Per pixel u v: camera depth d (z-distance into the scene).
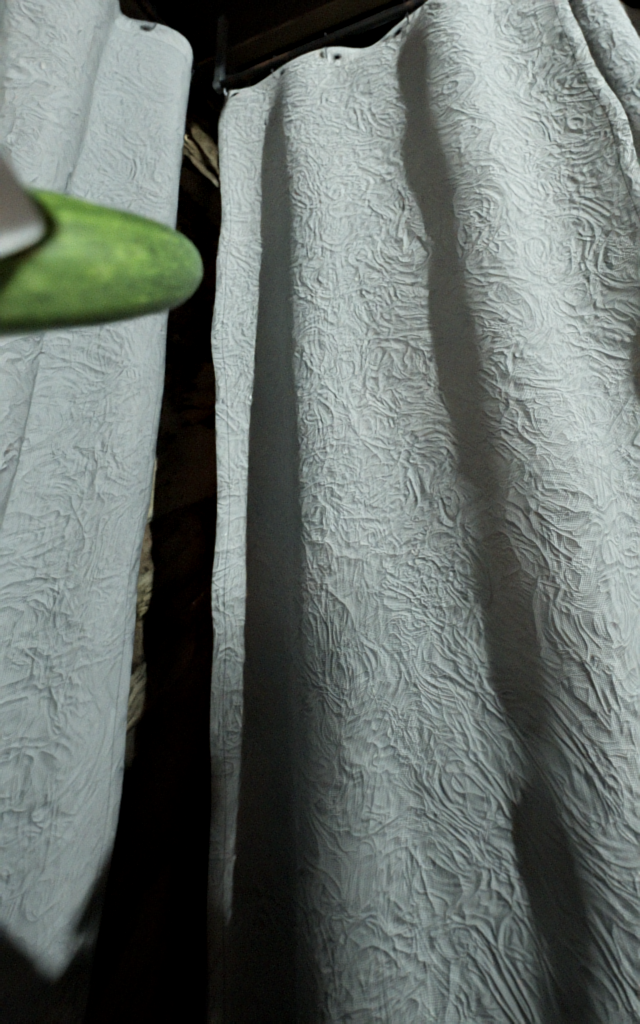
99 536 0.340
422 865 0.271
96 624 0.324
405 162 0.468
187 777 0.522
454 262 0.380
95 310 0.072
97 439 0.367
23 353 0.277
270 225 0.529
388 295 0.421
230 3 0.854
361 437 0.372
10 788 0.274
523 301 0.335
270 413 0.452
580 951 0.222
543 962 0.234
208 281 0.773
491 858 0.261
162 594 0.514
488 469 0.316
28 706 0.290
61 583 0.319
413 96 0.480
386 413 0.381
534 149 0.407
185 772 0.520
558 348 0.329
